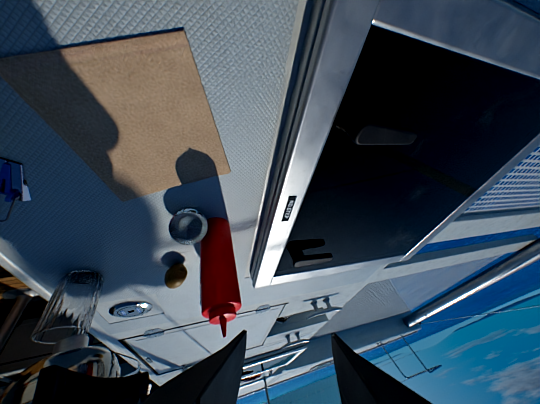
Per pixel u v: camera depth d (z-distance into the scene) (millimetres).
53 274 360
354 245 674
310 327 1248
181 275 410
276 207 338
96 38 179
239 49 212
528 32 242
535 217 1799
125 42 184
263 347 1274
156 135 245
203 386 81
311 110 236
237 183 332
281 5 197
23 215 272
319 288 795
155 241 373
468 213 1421
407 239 685
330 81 219
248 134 279
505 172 467
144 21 180
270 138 292
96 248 346
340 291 902
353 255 641
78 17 169
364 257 625
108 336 589
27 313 1860
